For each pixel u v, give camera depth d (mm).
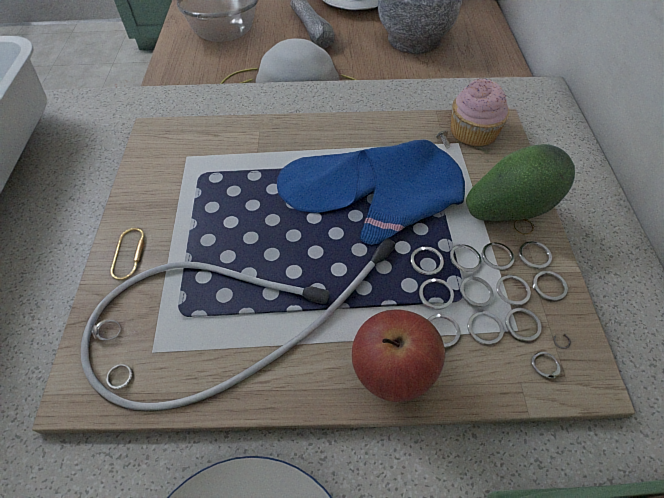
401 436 341
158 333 378
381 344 308
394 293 393
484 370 357
